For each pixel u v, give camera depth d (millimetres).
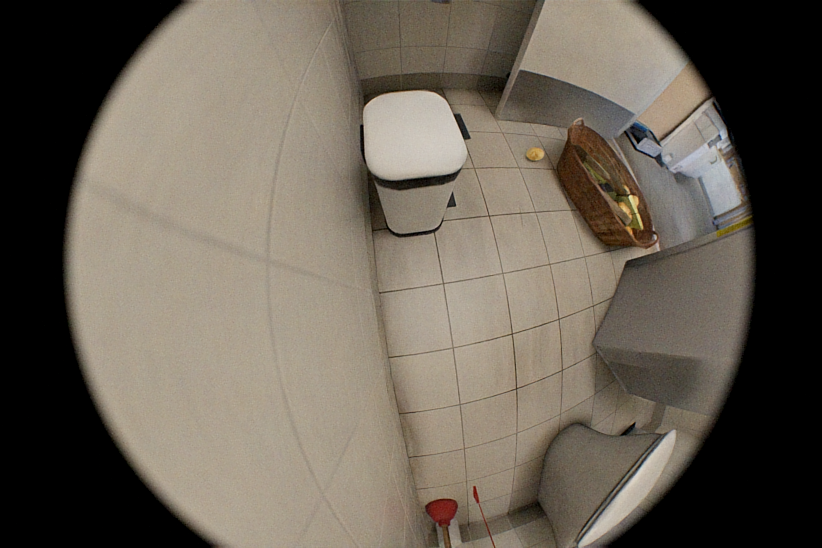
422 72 705
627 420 454
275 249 136
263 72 94
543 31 277
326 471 108
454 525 364
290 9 86
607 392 511
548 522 241
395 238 648
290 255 158
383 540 106
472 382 558
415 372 568
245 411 67
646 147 696
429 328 594
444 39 523
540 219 659
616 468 148
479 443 508
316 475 94
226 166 81
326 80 258
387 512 173
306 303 174
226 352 70
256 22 55
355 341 304
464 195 676
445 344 584
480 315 599
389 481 250
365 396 284
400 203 425
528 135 743
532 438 499
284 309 136
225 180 82
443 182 360
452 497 447
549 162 714
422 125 314
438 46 561
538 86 526
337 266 282
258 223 116
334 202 300
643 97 347
